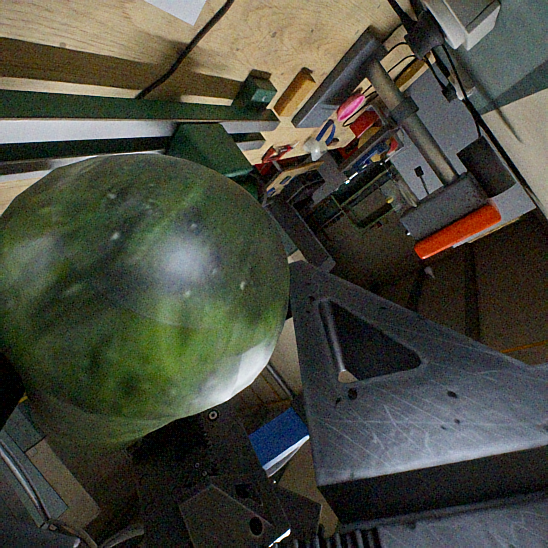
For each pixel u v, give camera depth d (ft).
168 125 1.385
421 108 5.200
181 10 1.197
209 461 0.579
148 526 0.500
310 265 0.209
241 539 0.449
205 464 0.575
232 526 0.441
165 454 0.588
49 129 0.995
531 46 0.871
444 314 11.602
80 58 1.103
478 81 2.414
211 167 1.424
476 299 10.913
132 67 1.279
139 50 1.231
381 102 4.747
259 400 14.126
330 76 2.592
